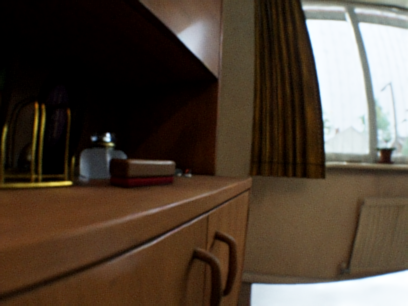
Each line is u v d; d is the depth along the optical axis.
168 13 0.315
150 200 0.184
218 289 0.209
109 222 0.111
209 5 0.486
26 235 0.064
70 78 0.217
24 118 0.358
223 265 0.343
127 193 0.208
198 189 0.280
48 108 0.226
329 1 1.133
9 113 0.317
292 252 1.082
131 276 0.126
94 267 0.098
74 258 0.083
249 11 1.248
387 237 0.815
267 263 1.133
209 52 0.500
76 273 0.086
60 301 0.070
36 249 0.064
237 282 0.479
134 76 0.551
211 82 0.578
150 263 0.148
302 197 1.087
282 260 1.100
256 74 1.029
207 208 0.253
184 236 0.203
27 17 0.210
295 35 1.000
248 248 1.184
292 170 0.984
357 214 0.952
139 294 0.132
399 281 0.144
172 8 0.324
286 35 1.031
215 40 0.538
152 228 0.150
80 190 0.190
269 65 1.055
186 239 0.207
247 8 1.254
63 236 0.079
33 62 0.354
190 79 0.577
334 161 1.138
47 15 0.224
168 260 0.174
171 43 0.377
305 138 0.989
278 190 1.142
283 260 1.098
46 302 0.062
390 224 0.816
